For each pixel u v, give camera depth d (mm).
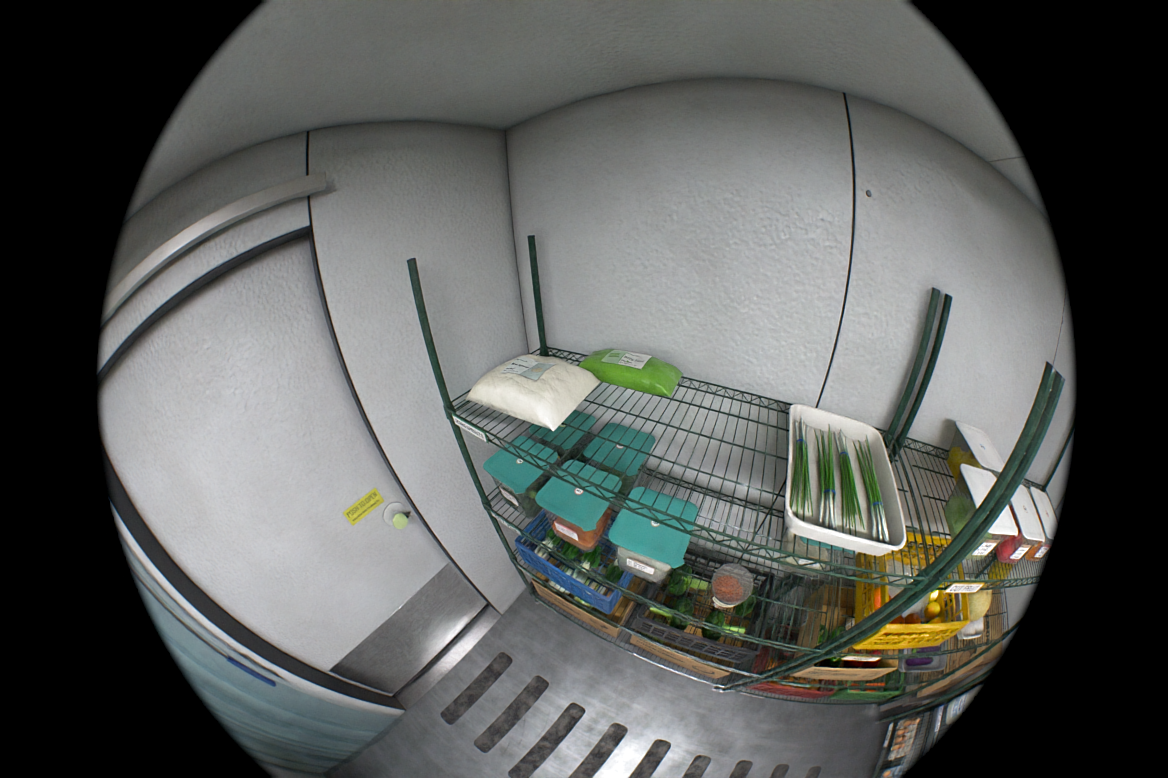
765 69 280
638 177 631
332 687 384
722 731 618
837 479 404
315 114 220
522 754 602
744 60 275
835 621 604
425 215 642
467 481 1011
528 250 936
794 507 381
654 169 598
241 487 336
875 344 456
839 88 215
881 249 361
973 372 241
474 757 534
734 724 634
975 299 189
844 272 449
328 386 595
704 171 537
